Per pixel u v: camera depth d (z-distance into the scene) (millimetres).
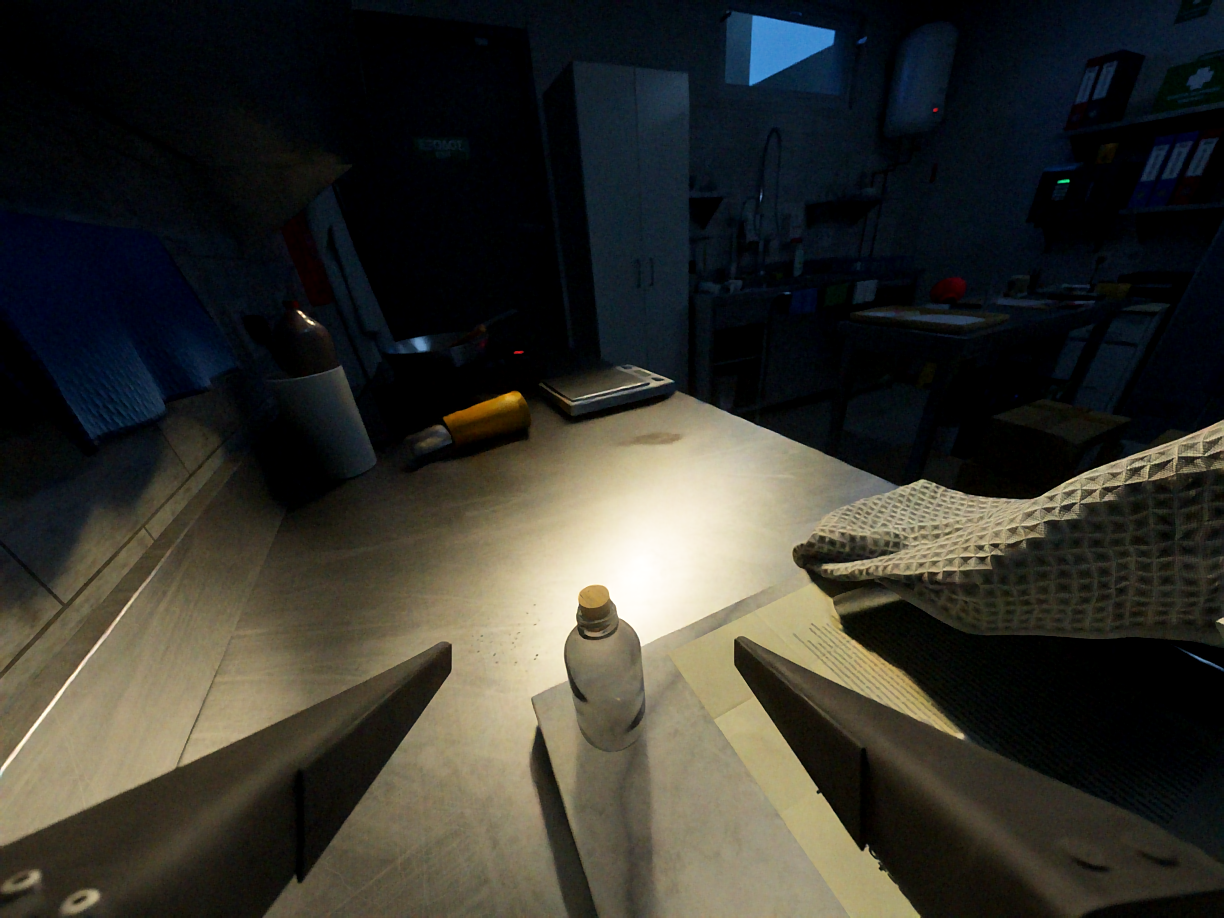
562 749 228
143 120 460
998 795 65
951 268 3304
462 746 256
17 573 224
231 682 308
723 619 300
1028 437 1184
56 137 353
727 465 557
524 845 211
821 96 2827
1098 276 2607
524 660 309
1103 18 2297
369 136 592
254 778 69
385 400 828
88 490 284
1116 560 187
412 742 261
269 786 69
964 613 229
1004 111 2771
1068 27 2419
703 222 2771
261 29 314
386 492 557
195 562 331
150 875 51
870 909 165
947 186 3173
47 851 52
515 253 2395
